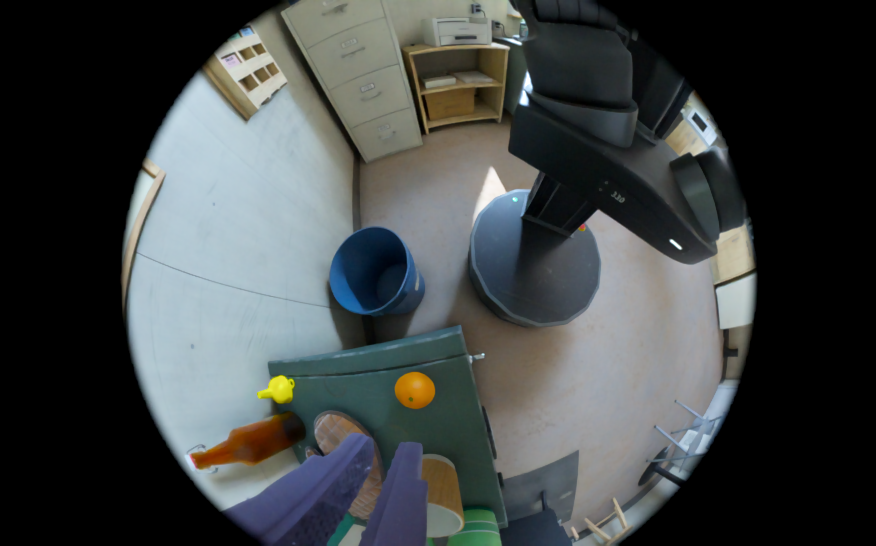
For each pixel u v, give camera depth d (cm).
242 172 24.6
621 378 63.4
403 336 86.1
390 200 106.5
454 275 90.3
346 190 92.2
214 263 18.5
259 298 30.2
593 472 47.0
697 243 7.5
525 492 53.0
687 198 7.8
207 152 11.4
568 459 55.7
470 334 82.7
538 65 8.7
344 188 89.8
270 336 30.7
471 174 104.4
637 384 59.0
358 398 23.6
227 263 22.0
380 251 77.8
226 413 11.8
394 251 79.1
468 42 48.8
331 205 73.4
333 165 78.7
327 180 71.6
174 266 8.4
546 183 46.5
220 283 19.8
